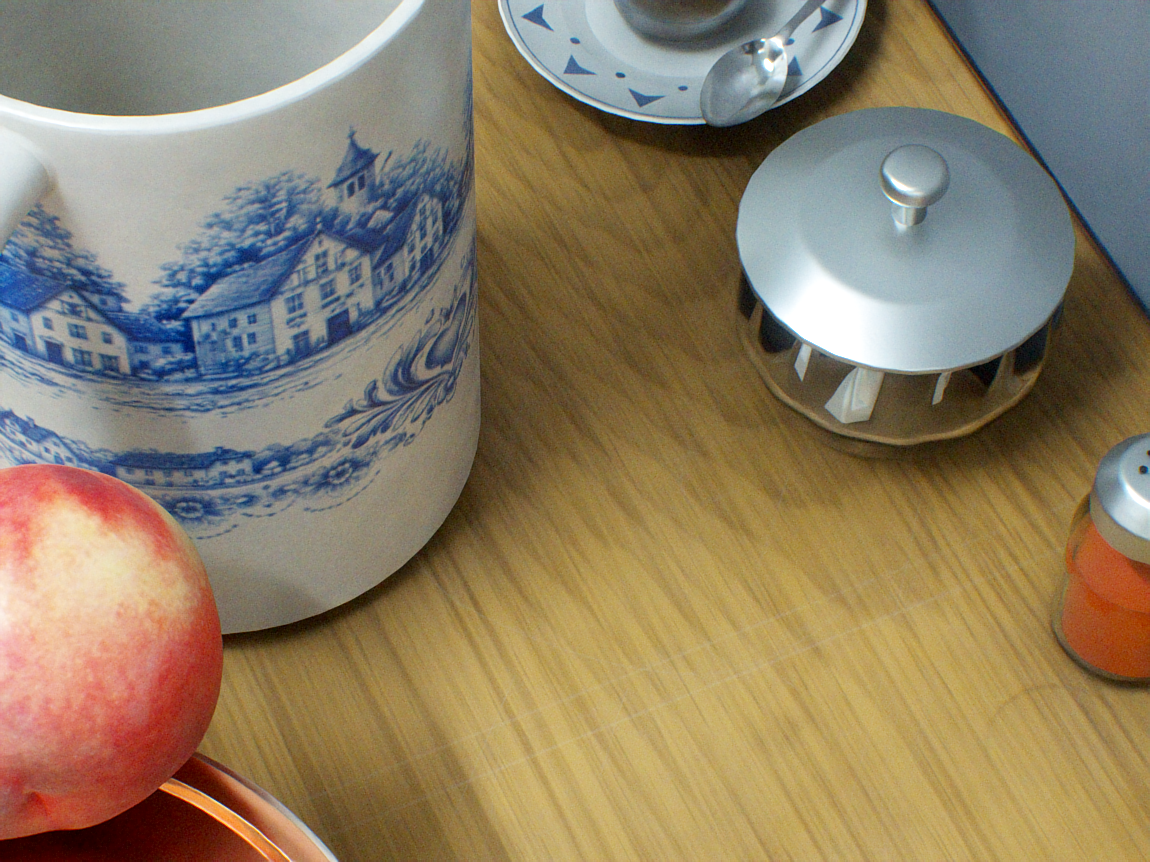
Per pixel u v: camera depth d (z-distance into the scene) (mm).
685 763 911
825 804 903
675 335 993
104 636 727
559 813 902
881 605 939
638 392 981
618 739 915
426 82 792
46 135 755
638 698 922
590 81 1030
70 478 747
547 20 1046
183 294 799
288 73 945
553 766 910
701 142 1034
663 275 1005
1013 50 1083
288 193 780
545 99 1045
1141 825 898
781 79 1017
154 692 735
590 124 1039
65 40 922
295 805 904
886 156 910
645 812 902
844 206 926
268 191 776
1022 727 916
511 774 909
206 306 804
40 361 833
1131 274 1058
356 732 917
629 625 936
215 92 956
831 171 934
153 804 793
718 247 1011
